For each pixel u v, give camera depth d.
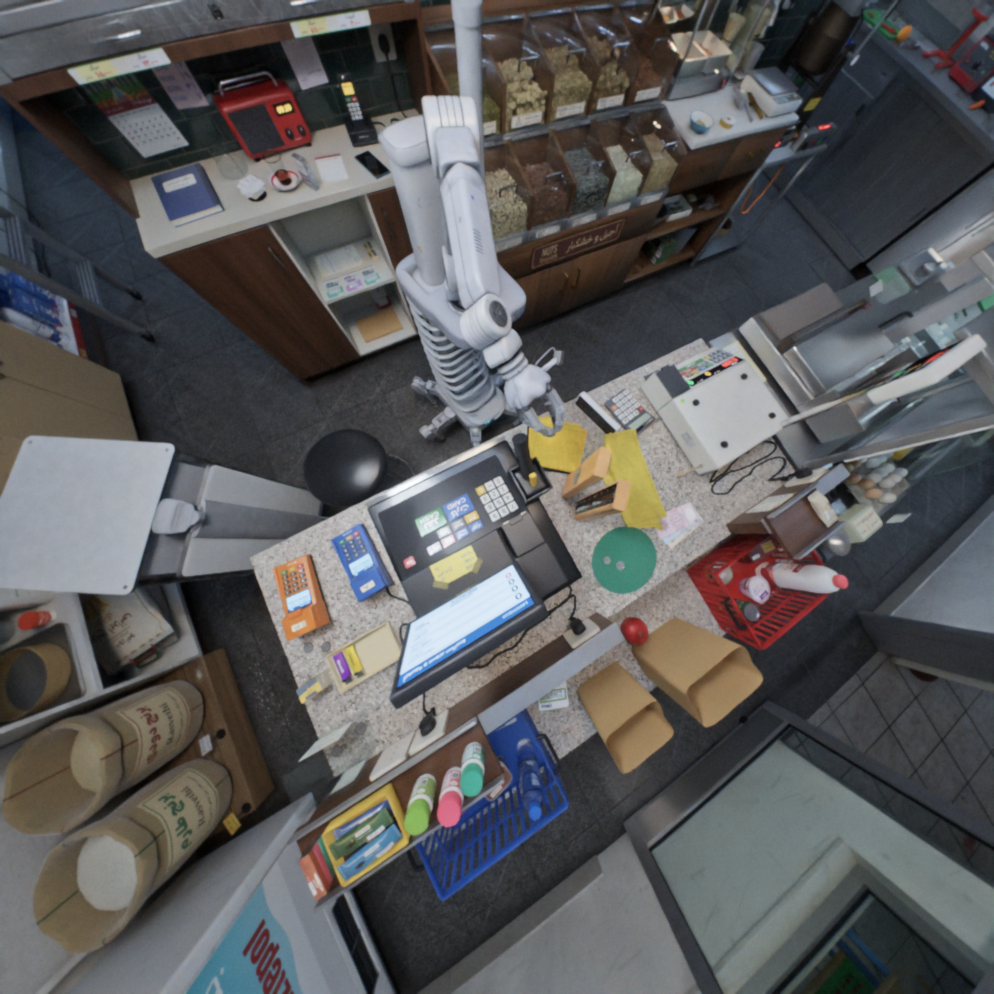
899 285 1.454
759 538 0.931
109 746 0.913
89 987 0.760
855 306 0.964
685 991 0.879
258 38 0.735
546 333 2.016
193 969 0.709
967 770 1.635
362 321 1.768
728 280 2.302
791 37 1.564
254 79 0.894
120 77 0.767
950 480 2.092
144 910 1.026
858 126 2.058
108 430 1.401
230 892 0.884
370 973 1.141
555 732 0.878
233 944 0.803
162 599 1.330
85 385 1.389
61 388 1.280
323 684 0.652
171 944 0.784
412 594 0.574
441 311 0.878
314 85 0.965
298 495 1.203
